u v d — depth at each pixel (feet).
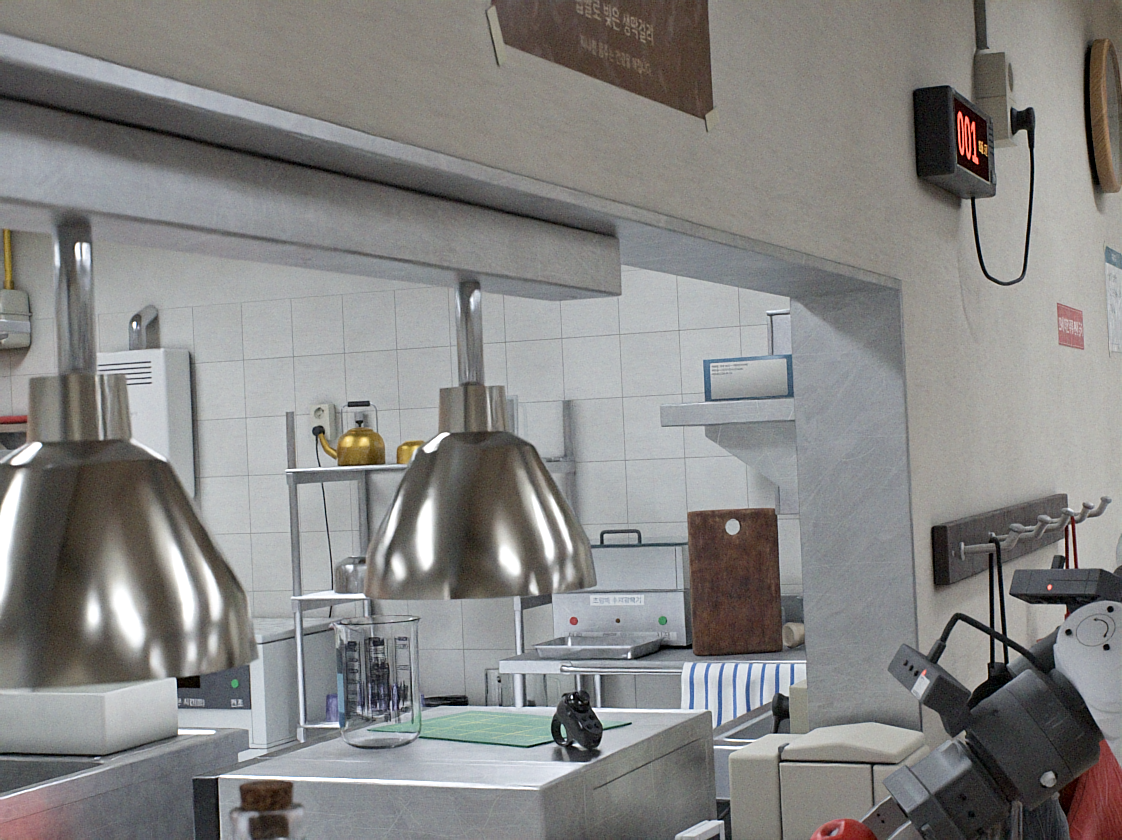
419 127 3.501
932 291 7.523
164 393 21.488
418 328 20.848
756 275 6.085
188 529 2.840
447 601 20.724
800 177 5.843
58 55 2.518
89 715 13.123
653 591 18.252
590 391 20.056
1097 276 12.081
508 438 4.107
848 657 7.034
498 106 3.825
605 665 17.518
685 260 5.477
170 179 2.992
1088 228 11.796
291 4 3.100
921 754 6.662
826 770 6.465
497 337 20.475
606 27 4.387
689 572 17.520
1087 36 12.169
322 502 21.329
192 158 3.051
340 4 3.250
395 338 20.959
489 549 3.938
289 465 19.684
